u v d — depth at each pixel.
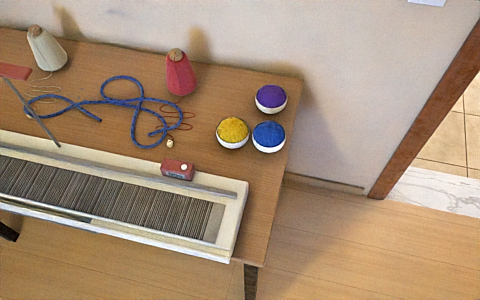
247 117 1.176
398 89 1.215
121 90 1.239
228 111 1.189
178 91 1.184
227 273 1.666
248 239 0.984
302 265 1.677
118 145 1.134
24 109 1.174
